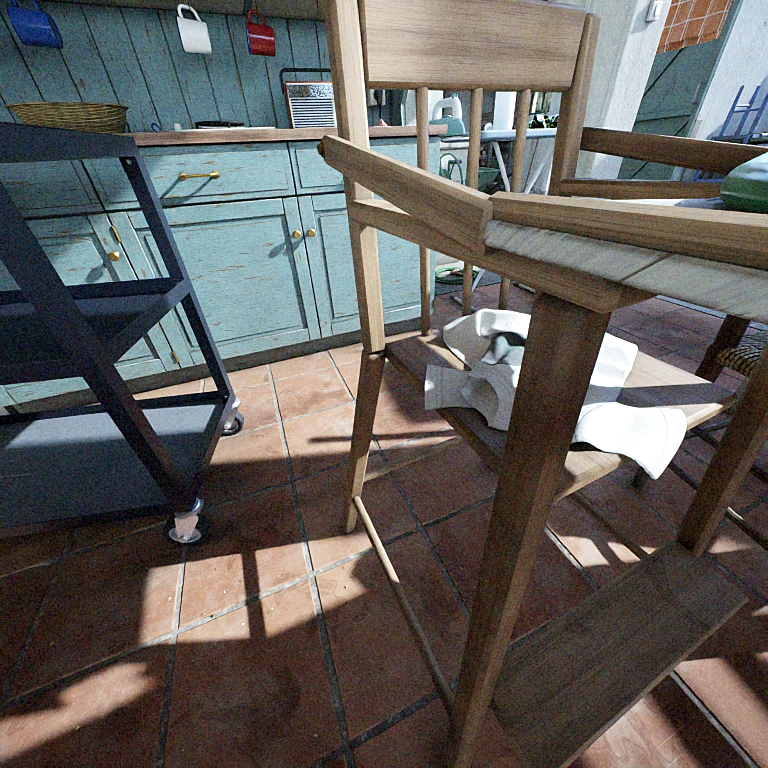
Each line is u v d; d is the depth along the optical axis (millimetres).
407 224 258
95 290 859
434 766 511
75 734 558
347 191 369
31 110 900
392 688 587
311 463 1030
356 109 329
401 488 941
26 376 519
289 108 1245
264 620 683
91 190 988
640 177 3750
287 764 519
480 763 511
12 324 730
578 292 141
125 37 1147
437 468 991
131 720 569
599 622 420
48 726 568
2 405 1187
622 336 1614
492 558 249
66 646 662
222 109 1332
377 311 433
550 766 325
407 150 1255
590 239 115
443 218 184
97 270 1093
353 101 325
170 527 773
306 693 587
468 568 749
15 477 852
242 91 1339
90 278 1097
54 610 718
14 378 518
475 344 458
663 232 96
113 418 584
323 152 341
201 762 525
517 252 145
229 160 1071
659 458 308
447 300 2112
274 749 533
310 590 727
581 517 840
